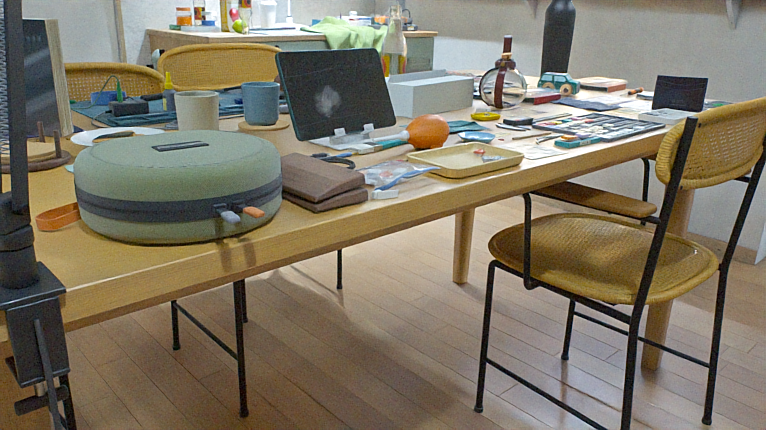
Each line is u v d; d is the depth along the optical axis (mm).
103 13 2709
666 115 1248
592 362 1722
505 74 1303
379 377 1629
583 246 1391
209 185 556
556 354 1757
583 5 2706
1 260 458
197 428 1420
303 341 1789
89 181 559
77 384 1567
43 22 912
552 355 1751
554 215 1580
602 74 2705
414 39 3158
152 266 525
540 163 894
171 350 1726
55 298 468
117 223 558
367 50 1019
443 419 1472
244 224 590
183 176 547
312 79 936
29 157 790
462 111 1294
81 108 1175
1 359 543
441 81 1261
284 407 1500
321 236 642
